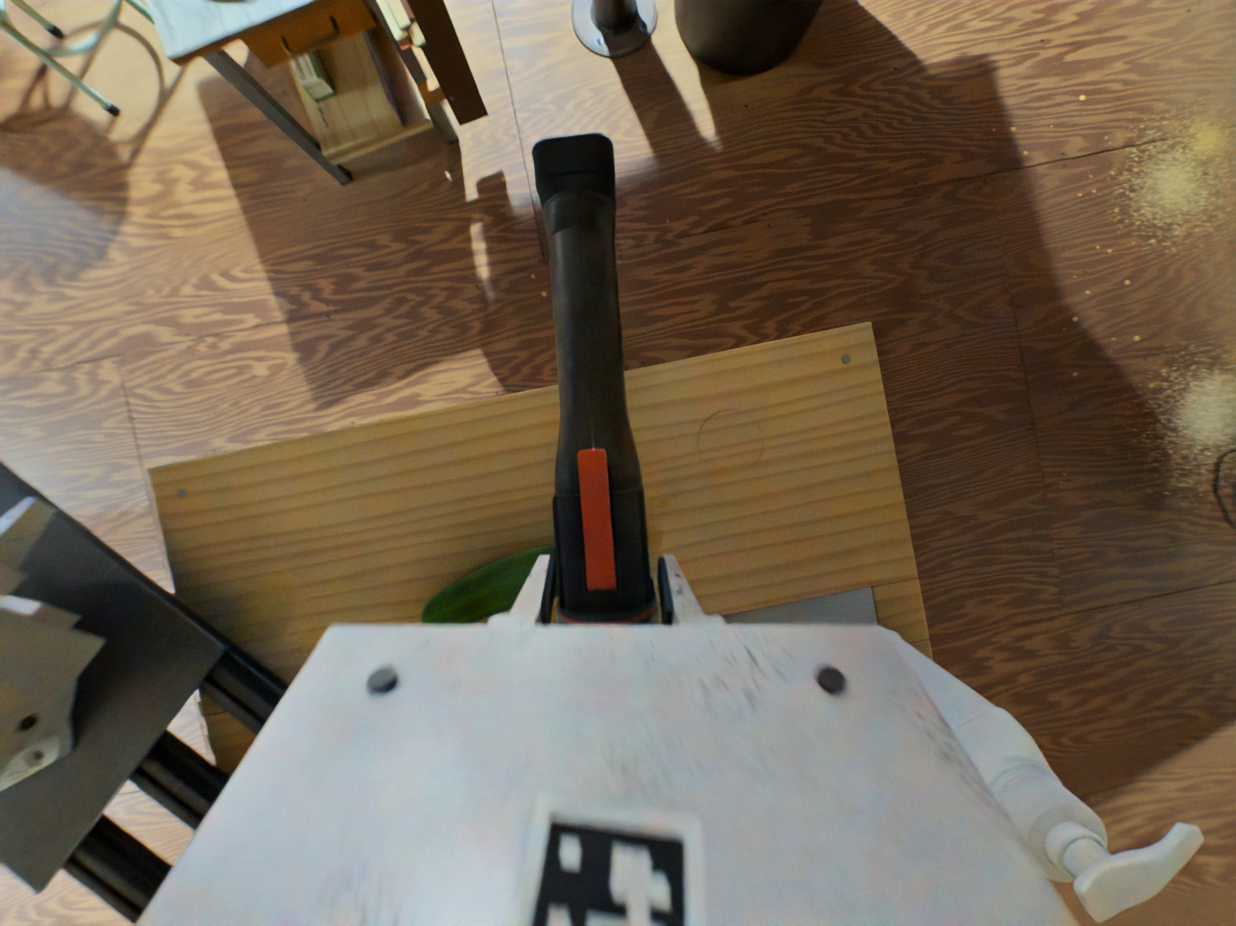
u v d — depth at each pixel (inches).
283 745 3.31
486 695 3.66
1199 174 46.49
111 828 16.66
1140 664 47.97
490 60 46.90
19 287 48.06
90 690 15.35
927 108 46.59
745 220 47.10
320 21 30.87
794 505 16.37
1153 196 46.60
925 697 3.64
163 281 47.89
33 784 15.46
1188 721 48.09
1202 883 48.57
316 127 41.87
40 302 48.08
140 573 16.50
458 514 16.50
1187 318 46.91
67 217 47.80
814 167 46.88
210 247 47.74
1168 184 46.55
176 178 47.57
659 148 46.98
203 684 15.54
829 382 16.24
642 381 16.30
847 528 16.38
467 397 47.90
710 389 16.29
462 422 16.41
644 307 47.45
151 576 48.79
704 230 47.17
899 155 46.75
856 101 46.64
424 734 3.39
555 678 3.79
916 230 46.95
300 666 16.72
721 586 16.48
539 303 47.55
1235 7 45.98
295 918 2.51
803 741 3.34
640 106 46.88
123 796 49.51
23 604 6.82
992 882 2.64
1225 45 46.10
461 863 2.72
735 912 2.53
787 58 46.59
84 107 47.46
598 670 3.85
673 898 2.58
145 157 47.54
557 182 5.66
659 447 16.36
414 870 2.69
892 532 16.36
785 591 16.46
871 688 3.70
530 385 47.80
